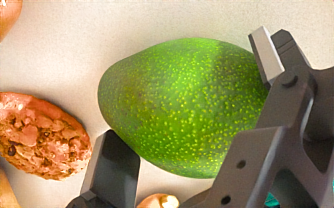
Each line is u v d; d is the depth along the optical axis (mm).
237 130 129
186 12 161
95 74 202
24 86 223
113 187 147
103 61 194
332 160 97
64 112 226
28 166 250
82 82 209
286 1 146
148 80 138
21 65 209
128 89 145
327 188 94
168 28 170
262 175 77
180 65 135
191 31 168
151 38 176
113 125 161
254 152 82
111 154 158
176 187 271
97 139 165
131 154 170
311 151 103
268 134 83
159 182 271
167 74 135
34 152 232
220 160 134
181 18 164
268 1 148
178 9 161
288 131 85
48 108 223
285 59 116
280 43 125
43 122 219
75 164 242
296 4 146
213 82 130
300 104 90
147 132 138
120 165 159
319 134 101
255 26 159
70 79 209
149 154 145
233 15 157
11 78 220
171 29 170
